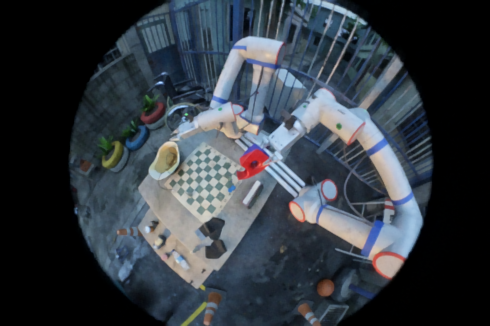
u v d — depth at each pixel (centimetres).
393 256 7.9
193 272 60.8
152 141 159.4
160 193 61.1
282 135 31.8
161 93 172.4
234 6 53.1
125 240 83.4
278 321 58.9
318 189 48.2
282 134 31.9
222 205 63.1
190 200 62.1
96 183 104.8
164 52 119.6
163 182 64.6
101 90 62.5
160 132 169.1
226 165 74.6
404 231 9.3
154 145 156.2
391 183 17.3
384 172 19.2
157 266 80.6
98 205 89.9
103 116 85.9
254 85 45.8
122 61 66.7
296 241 114.7
